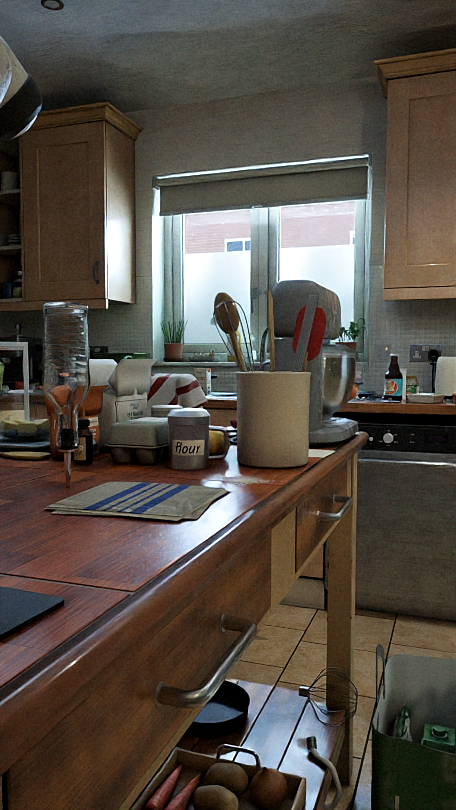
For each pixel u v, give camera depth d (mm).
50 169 3347
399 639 2470
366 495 2636
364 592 2664
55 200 3348
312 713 1588
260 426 1047
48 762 399
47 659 379
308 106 3200
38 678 357
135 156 3537
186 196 3500
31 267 3416
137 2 2455
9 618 429
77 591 491
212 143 3382
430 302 3061
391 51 2838
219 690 1669
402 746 1246
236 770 1273
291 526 995
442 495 2535
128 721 498
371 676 2179
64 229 3341
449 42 2758
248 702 1566
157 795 1230
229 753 1425
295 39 2734
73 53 2863
